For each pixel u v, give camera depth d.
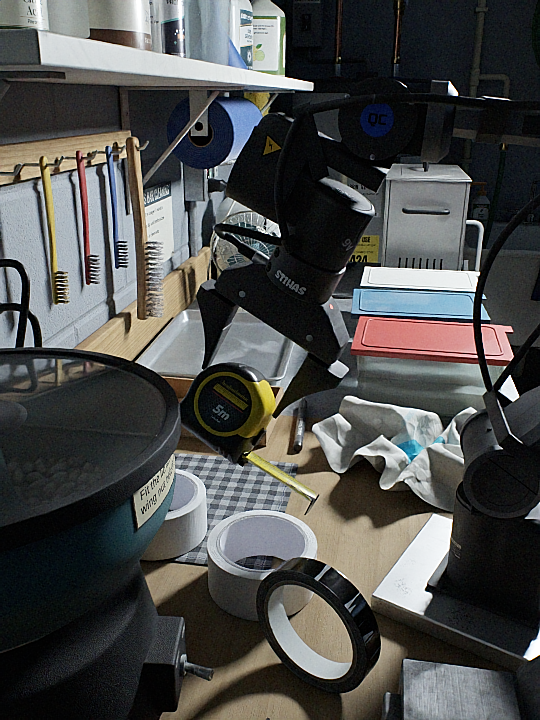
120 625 0.444
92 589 0.371
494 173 2.694
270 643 0.541
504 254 2.226
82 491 0.345
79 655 0.417
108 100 1.046
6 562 0.330
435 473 0.770
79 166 0.857
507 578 0.573
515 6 2.482
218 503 0.757
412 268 1.507
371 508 0.752
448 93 0.467
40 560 0.339
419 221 1.470
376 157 0.481
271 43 1.536
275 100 2.517
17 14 0.531
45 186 0.774
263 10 1.513
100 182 1.035
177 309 1.397
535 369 2.945
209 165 1.141
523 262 2.235
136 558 0.401
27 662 0.410
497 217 2.751
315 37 2.562
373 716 0.499
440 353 0.930
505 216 2.744
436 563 0.636
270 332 1.305
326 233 0.511
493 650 0.541
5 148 0.736
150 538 0.405
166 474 0.420
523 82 2.564
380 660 0.548
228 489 0.784
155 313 1.133
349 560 0.667
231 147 1.124
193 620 0.590
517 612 0.570
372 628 0.484
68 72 0.490
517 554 0.561
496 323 2.329
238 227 0.519
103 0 0.624
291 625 0.584
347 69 2.652
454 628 0.558
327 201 0.501
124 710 0.439
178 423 0.423
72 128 0.934
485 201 2.671
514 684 0.410
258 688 0.522
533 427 0.522
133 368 0.504
